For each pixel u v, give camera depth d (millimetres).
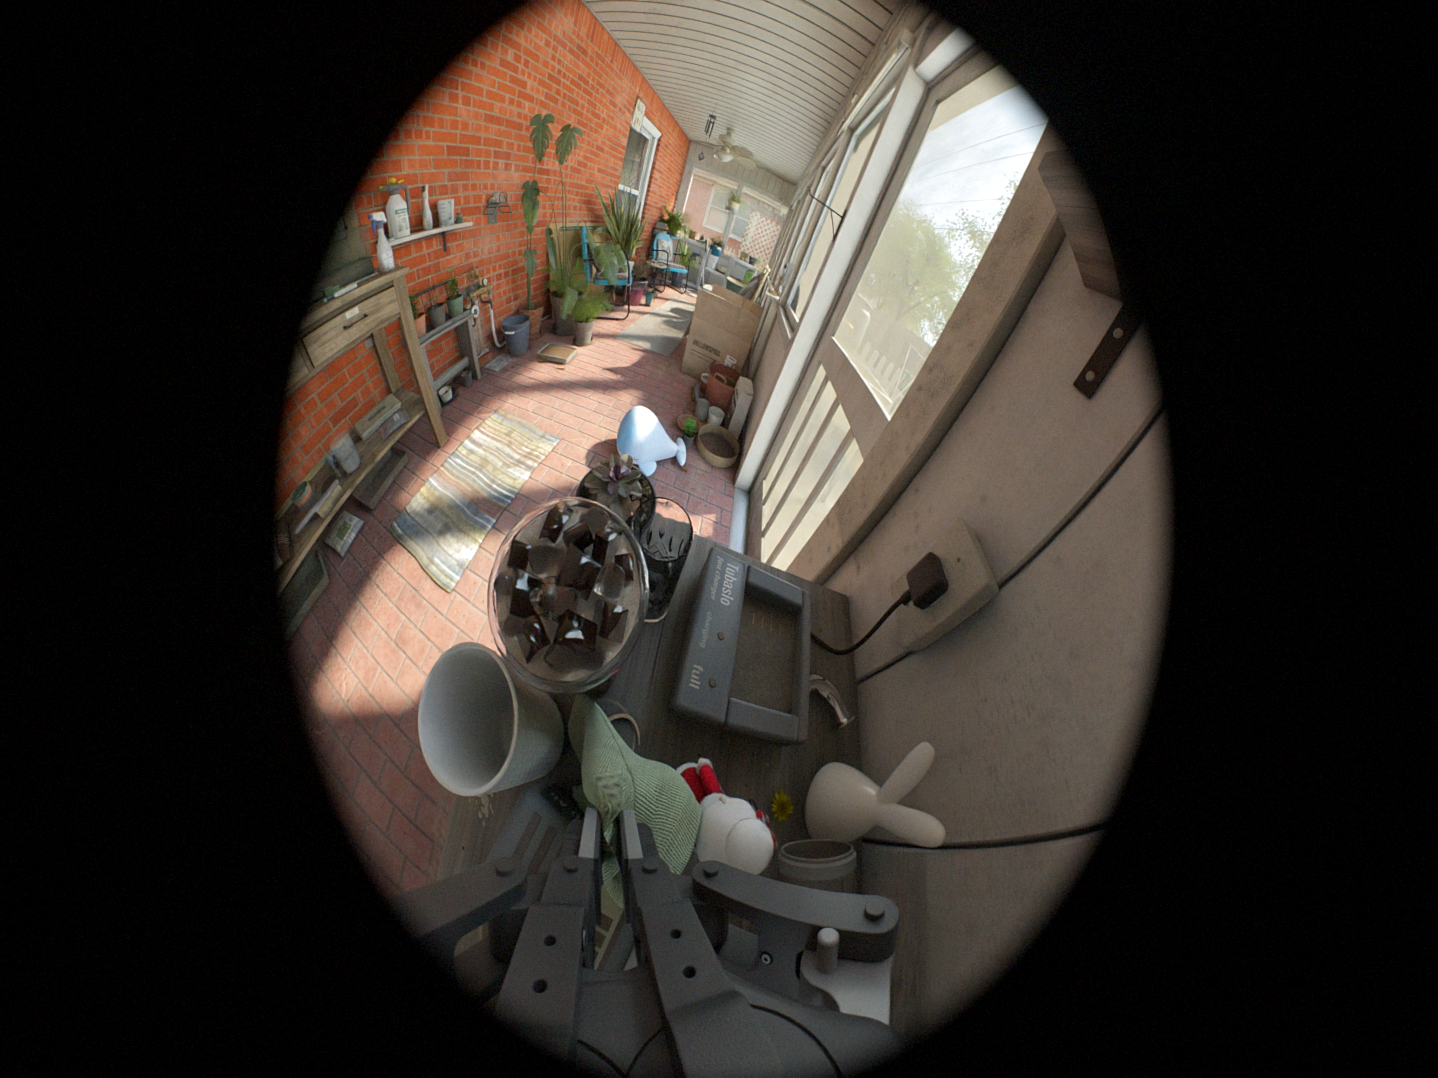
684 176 3569
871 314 663
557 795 122
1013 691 113
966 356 205
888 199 562
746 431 1948
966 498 213
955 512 227
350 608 365
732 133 2287
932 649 216
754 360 2735
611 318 2527
